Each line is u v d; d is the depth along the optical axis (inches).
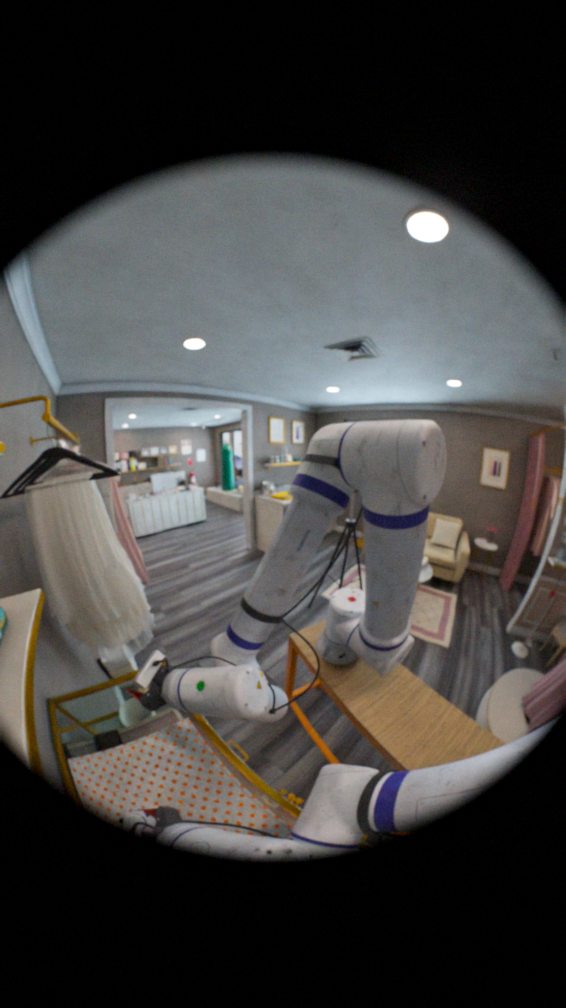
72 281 10.66
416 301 21.97
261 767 23.51
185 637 64.31
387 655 17.95
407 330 33.15
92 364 41.43
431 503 107.02
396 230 8.02
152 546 135.45
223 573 107.86
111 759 6.38
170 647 58.76
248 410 111.24
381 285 20.76
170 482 162.84
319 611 79.26
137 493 194.79
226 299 28.52
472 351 30.52
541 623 28.01
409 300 22.43
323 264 18.47
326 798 3.57
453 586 78.03
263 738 31.43
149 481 210.08
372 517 13.36
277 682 48.78
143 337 36.86
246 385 92.44
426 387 69.20
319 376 78.08
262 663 55.79
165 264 15.83
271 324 39.44
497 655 35.55
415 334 33.74
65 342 25.34
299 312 33.90
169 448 217.80
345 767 5.33
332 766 5.75
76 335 25.07
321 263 18.29
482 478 80.61
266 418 122.21
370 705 18.36
